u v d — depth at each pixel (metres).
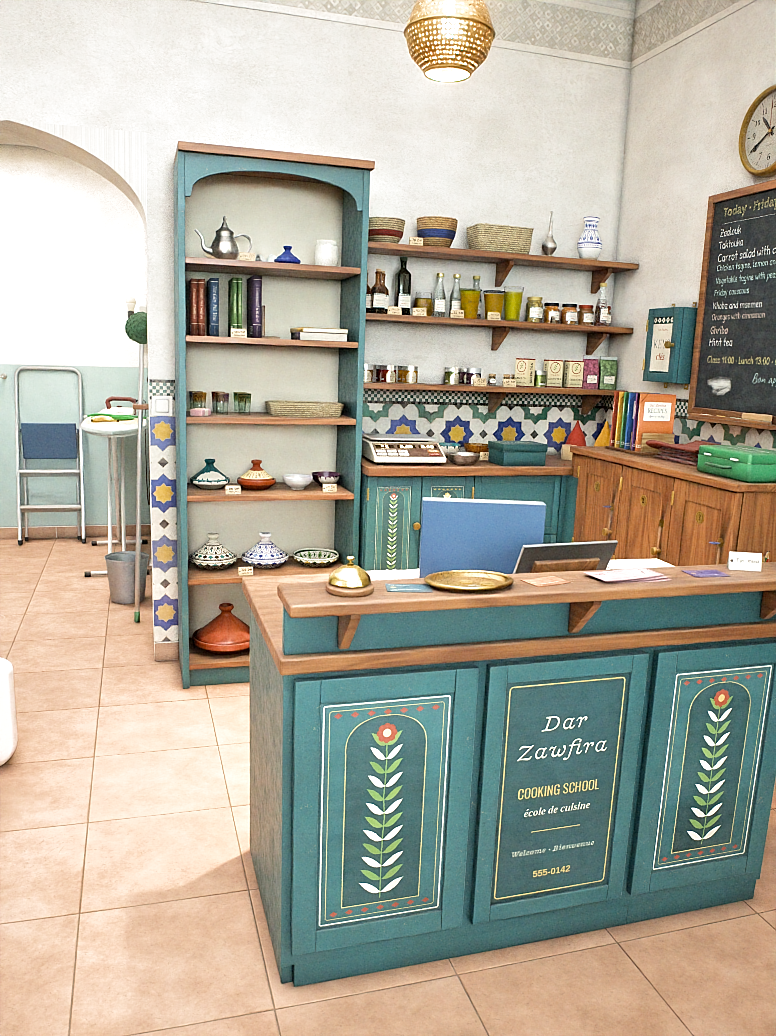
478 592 1.554
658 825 1.910
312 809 1.633
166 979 1.741
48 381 5.549
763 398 2.901
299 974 1.732
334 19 3.239
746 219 2.953
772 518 2.547
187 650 3.243
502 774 1.754
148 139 3.139
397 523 3.332
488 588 1.547
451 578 1.638
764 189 2.848
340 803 1.655
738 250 2.999
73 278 5.465
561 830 1.830
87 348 5.579
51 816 2.338
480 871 1.782
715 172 3.125
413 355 3.617
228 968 1.782
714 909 2.035
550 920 1.899
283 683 1.583
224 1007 1.672
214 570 3.342
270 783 1.813
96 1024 1.612
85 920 1.913
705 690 1.868
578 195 3.687
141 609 4.250
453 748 1.699
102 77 3.050
